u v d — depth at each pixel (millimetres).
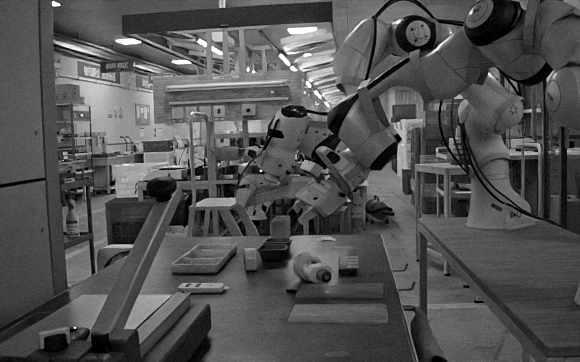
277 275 1401
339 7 10188
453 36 1281
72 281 4764
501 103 1636
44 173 1264
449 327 3369
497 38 1136
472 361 2844
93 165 12152
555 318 892
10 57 1130
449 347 3053
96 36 12002
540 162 3691
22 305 1155
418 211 5053
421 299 1983
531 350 847
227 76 4697
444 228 1769
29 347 733
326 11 4589
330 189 1419
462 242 1541
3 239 1098
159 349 775
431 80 1302
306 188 1566
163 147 14247
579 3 5886
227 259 1560
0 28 1093
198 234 5217
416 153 8468
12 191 1135
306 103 13019
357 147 1411
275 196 1743
